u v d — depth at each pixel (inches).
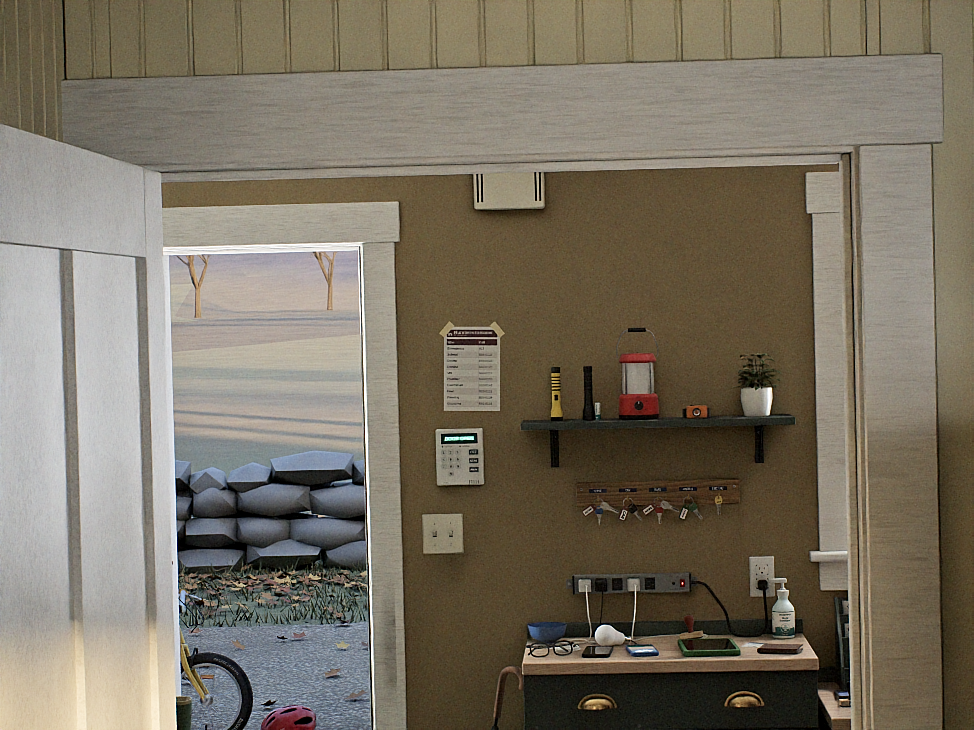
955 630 117.94
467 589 259.03
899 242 116.90
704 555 257.69
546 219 257.61
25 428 91.18
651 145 117.17
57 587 95.87
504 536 258.69
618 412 257.76
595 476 258.05
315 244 258.90
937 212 117.47
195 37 119.04
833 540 256.27
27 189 90.87
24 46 111.03
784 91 116.79
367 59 118.65
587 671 239.40
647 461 257.74
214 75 118.22
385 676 259.00
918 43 117.31
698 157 119.57
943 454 117.76
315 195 258.77
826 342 255.78
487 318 258.19
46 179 94.05
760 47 117.69
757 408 252.13
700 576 257.77
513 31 118.27
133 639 111.02
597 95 117.24
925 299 116.91
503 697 259.14
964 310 117.53
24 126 110.66
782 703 239.49
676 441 257.53
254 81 118.05
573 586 257.08
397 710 259.02
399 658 258.87
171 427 367.27
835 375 255.82
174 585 366.60
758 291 256.70
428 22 118.46
